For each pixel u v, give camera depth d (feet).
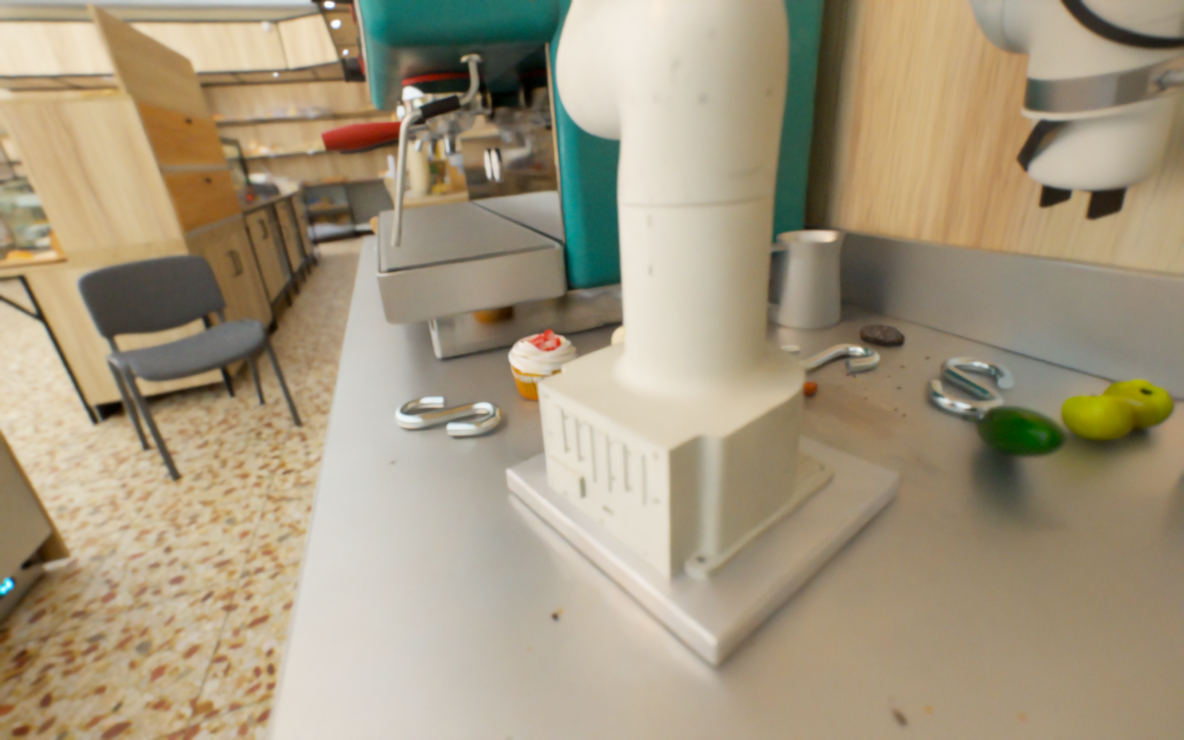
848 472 1.064
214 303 8.079
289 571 5.148
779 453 0.900
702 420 0.828
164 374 6.535
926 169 1.832
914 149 1.858
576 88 0.989
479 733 0.703
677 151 0.764
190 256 7.861
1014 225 1.612
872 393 1.471
